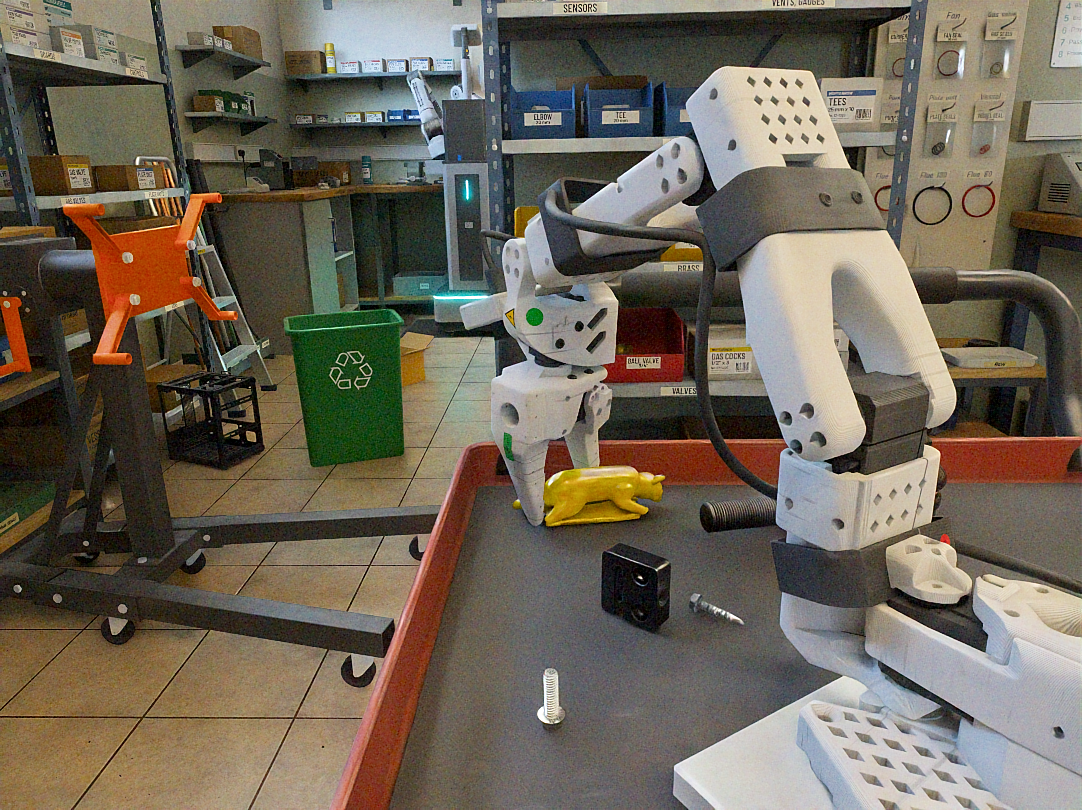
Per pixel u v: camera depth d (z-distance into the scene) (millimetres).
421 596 370
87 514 1953
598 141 1824
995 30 2044
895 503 270
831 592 270
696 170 298
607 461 556
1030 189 2202
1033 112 2105
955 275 560
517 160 2220
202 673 1659
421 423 3222
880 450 263
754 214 266
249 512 2426
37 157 2326
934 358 280
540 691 341
